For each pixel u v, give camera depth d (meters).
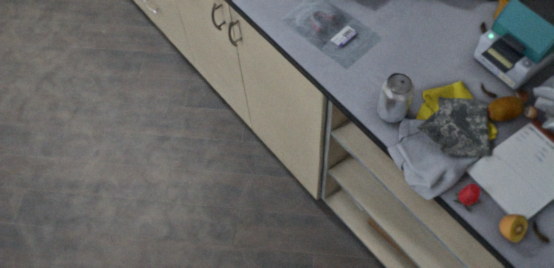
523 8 1.036
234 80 1.809
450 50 1.193
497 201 0.991
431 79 1.154
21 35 2.487
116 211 1.994
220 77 1.945
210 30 1.686
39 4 2.587
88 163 2.108
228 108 2.209
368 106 1.127
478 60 1.157
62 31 2.485
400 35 1.223
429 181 0.998
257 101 1.730
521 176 1.015
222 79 1.938
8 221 1.996
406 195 1.302
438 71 1.164
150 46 2.408
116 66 2.358
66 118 2.227
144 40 2.428
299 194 1.991
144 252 1.905
